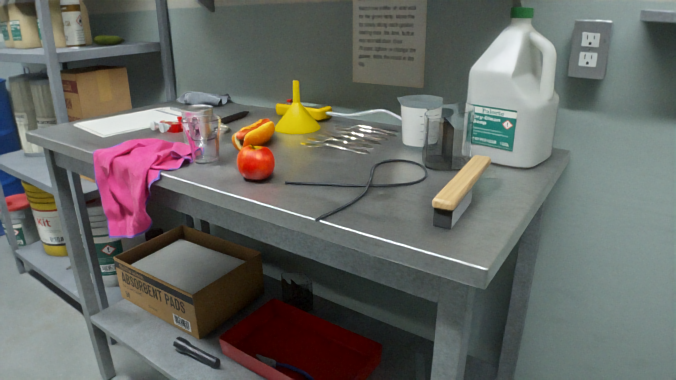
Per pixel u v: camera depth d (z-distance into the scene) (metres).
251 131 1.005
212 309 1.379
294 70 1.408
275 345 1.327
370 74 1.257
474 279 0.556
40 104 1.772
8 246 2.496
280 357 1.279
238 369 1.239
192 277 1.468
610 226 1.012
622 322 1.054
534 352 1.214
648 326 1.020
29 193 2.000
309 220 0.689
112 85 1.640
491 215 0.684
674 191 0.915
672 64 0.854
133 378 1.570
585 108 0.973
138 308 1.501
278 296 1.567
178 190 0.868
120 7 1.837
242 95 1.570
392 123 1.265
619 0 0.875
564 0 0.934
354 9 1.226
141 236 1.921
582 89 0.966
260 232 0.826
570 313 1.124
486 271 0.543
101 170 1.028
